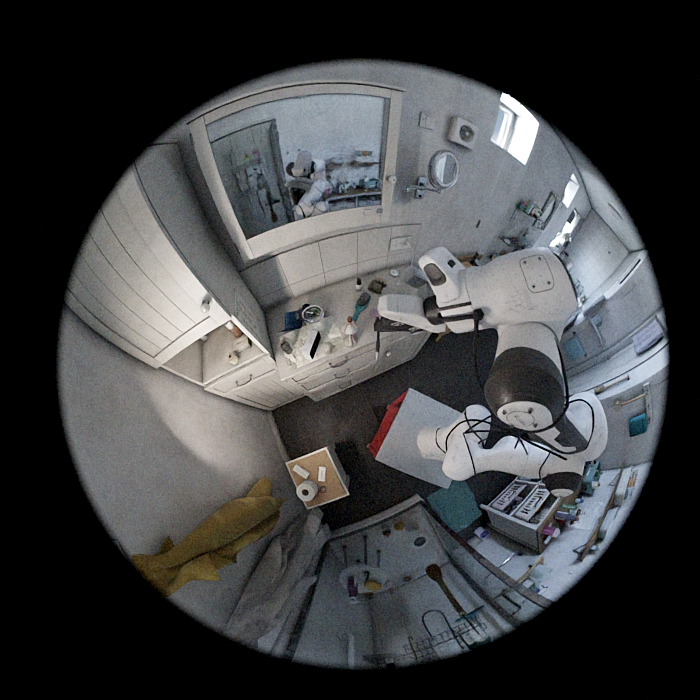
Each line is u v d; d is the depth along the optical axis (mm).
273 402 1321
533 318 141
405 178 533
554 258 90
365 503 1268
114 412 160
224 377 722
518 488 1042
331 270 915
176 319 345
